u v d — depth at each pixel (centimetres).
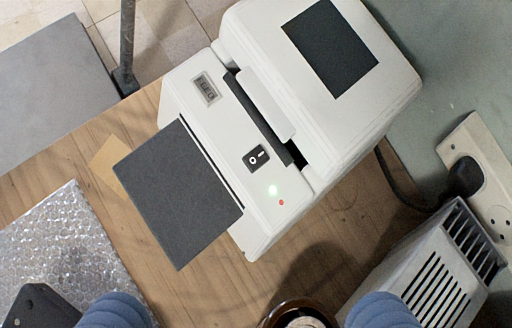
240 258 61.5
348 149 52.0
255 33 54.2
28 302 46.2
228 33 55.3
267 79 53.6
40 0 158.6
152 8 167.1
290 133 53.3
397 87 56.2
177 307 57.8
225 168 53.8
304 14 56.6
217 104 55.9
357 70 55.6
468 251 51.1
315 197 56.6
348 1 58.9
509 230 55.2
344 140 52.1
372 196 68.6
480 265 50.9
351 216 66.9
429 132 65.4
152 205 52.6
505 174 54.8
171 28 166.0
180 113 55.6
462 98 58.4
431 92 62.3
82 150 61.5
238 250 61.8
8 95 136.2
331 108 53.1
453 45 56.4
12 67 139.4
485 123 56.9
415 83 57.1
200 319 57.9
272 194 53.7
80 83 142.7
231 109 56.1
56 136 135.7
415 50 61.7
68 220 58.2
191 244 52.2
